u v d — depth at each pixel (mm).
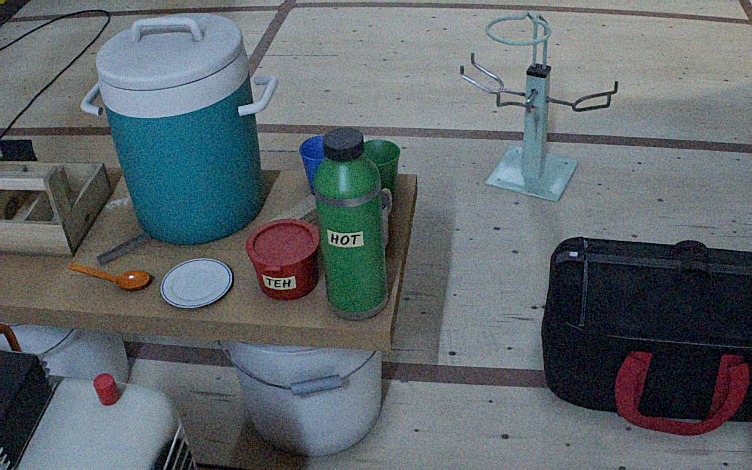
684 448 1518
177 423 926
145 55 1250
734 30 2898
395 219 1431
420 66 2741
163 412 904
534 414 1611
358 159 1106
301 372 1393
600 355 1500
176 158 1287
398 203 1465
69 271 1371
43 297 1323
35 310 1307
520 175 2222
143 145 1278
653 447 1526
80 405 895
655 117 2434
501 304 1855
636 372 1471
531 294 1874
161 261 1378
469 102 2543
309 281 1283
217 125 1285
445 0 3163
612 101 2515
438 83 2645
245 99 1325
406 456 1552
